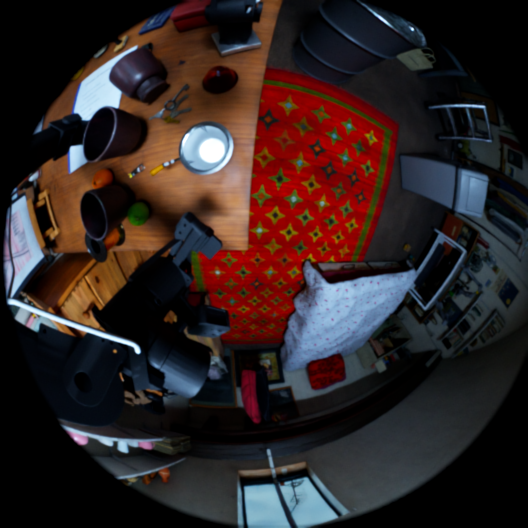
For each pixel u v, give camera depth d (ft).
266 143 2.616
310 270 3.999
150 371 0.245
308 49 0.927
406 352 6.559
